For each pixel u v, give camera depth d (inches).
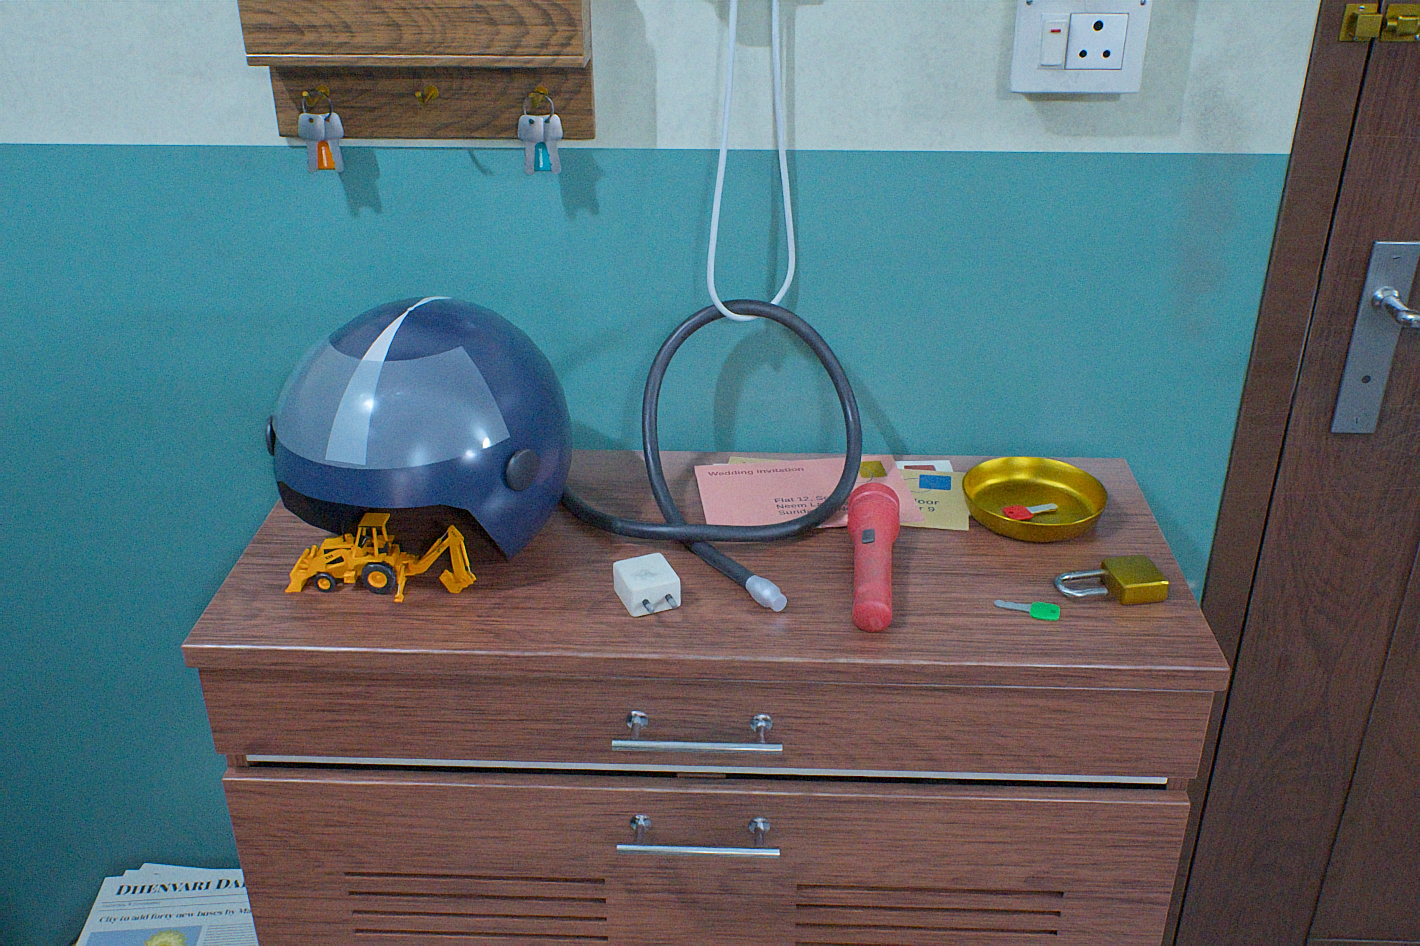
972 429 51.37
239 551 55.28
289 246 49.04
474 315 42.87
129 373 51.69
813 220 47.80
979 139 46.24
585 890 44.59
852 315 49.41
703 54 45.28
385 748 42.11
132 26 45.60
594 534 46.01
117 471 53.74
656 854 41.91
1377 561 53.27
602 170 47.26
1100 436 51.30
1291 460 51.36
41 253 49.55
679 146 46.76
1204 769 58.44
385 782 42.82
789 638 40.54
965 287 48.74
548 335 50.26
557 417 43.49
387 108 46.16
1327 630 54.87
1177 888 61.70
